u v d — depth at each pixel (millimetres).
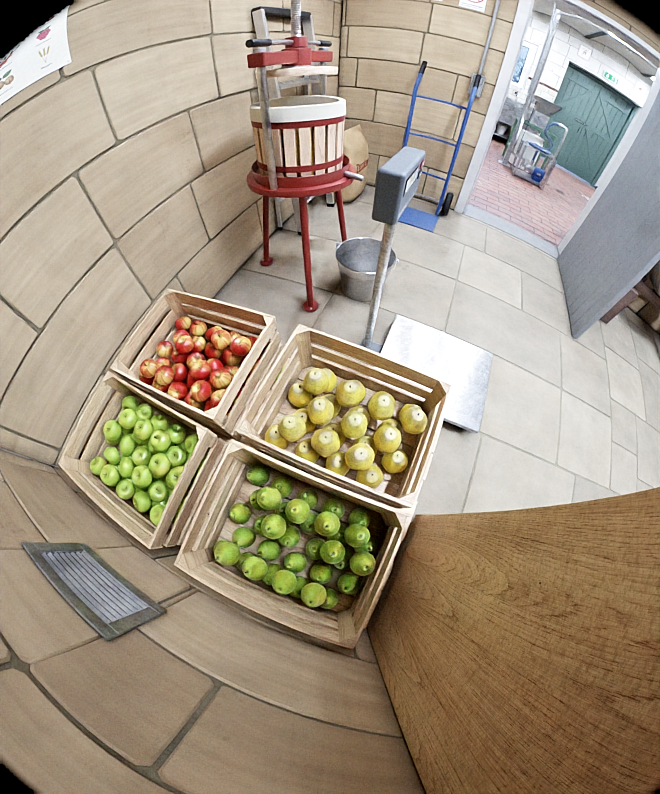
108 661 202
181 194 805
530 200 2158
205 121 650
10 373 453
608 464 1114
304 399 930
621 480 1081
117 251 687
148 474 722
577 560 216
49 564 293
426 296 1416
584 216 1362
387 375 892
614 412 1233
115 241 660
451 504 1037
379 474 837
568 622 179
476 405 1107
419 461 795
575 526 244
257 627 555
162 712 174
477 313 1398
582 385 1280
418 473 724
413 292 1420
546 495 1054
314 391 856
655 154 444
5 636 94
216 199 993
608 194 978
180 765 103
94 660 185
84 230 520
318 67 423
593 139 2364
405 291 1419
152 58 259
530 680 170
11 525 278
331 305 1356
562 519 272
